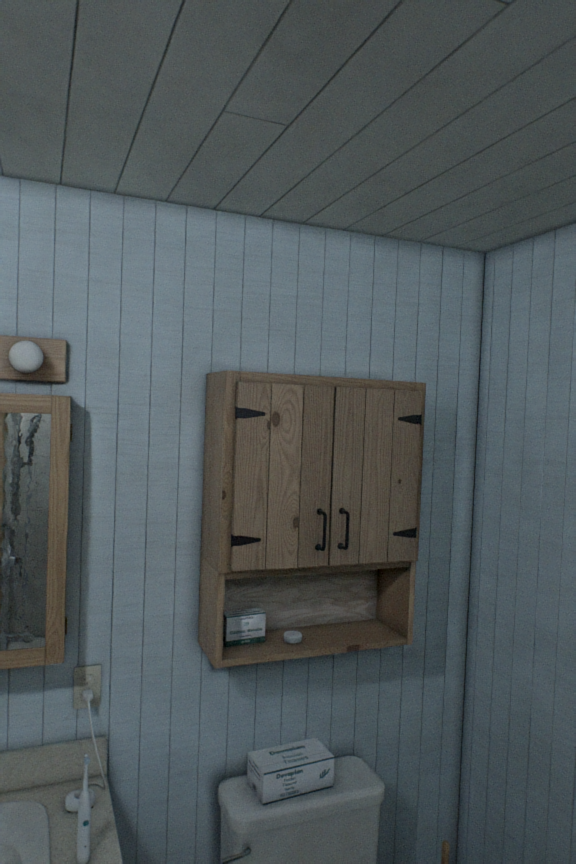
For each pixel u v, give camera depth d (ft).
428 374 6.646
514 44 3.026
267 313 5.944
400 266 6.462
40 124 4.088
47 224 5.193
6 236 5.083
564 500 5.749
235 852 5.430
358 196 5.210
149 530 5.621
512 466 6.380
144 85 3.543
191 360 5.693
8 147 4.477
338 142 4.190
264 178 4.887
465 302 6.783
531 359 6.167
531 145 4.128
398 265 6.453
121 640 5.571
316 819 5.634
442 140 4.100
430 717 6.854
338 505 5.500
